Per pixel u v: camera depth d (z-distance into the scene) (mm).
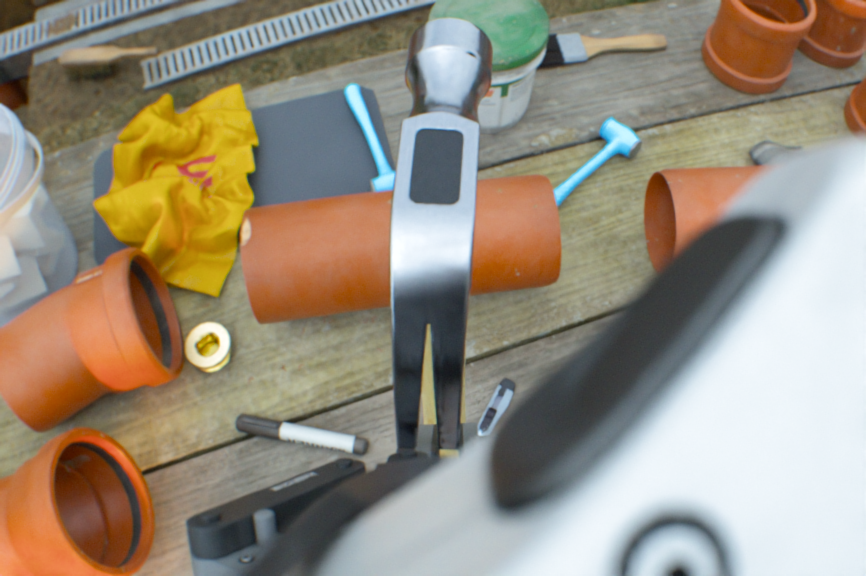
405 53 935
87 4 1935
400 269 200
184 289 749
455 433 223
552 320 796
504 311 792
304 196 816
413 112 223
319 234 650
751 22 888
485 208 685
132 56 1776
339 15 1987
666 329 57
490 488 52
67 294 610
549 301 805
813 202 52
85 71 1786
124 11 1937
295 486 185
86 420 673
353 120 872
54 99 1765
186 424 689
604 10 1023
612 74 967
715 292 51
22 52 1833
